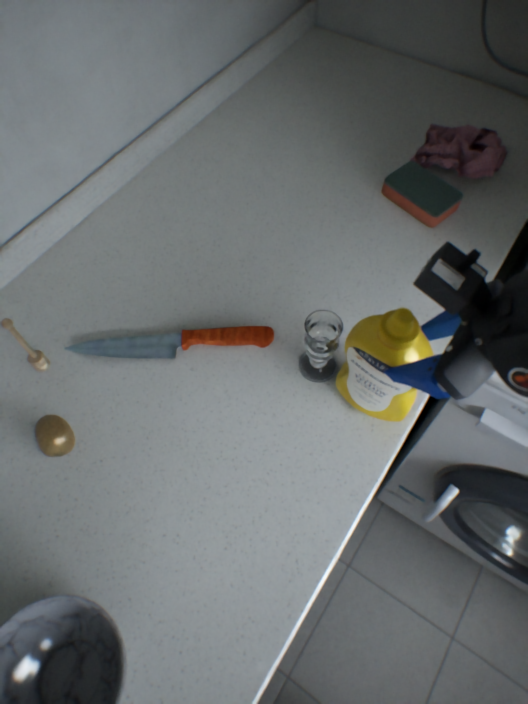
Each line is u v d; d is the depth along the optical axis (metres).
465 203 0.808
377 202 0.809
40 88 0.637
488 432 0.759
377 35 1.038
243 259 0.749
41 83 0.635
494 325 0.384
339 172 0.847
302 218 0.791
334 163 0.859
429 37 0.982
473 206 0.804
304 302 0.707
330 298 0.711
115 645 0.469
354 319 0.692
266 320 0.692
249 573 0.527
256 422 0.615
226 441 0.602
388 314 0.492
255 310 0.701
